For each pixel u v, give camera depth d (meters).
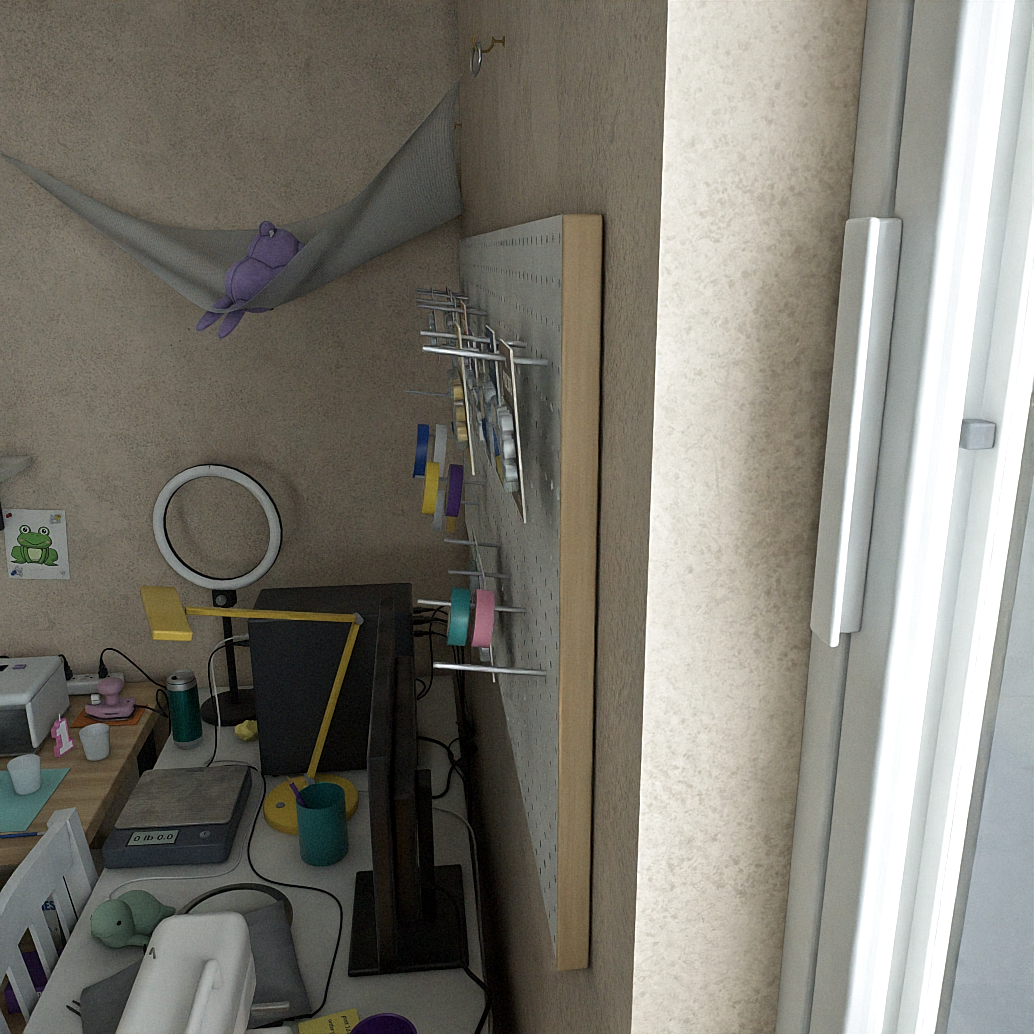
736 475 0.438
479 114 1.363
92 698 1.940
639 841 0.489
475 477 1.384
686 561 0.448
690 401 0.426
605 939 0.594
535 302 0.641
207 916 1.008
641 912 0.502
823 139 0.400
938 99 0.341
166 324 1.915
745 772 0.484
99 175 1.825
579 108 0.580
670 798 0.484
